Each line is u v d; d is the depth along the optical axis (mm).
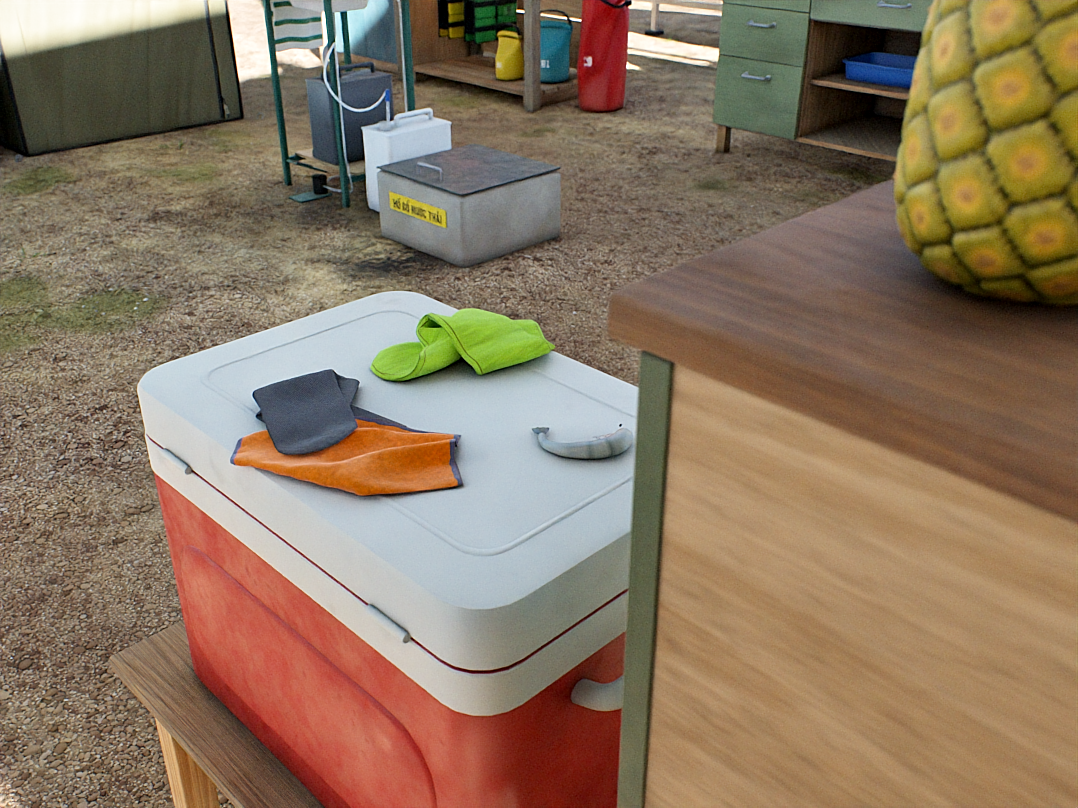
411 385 1121
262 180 4490
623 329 476
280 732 1147
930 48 443
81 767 1653
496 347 1145
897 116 4867
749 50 4575
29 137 4776
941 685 418
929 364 410
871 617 431
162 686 1309
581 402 1087
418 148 4021
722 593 491
